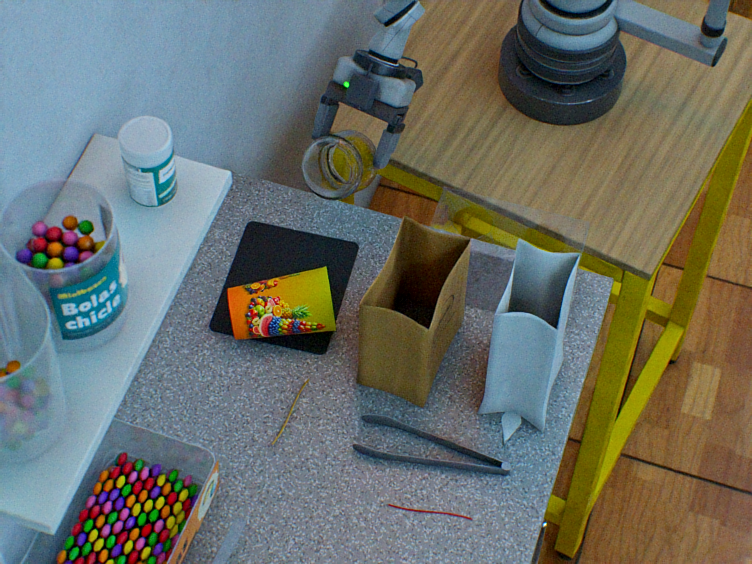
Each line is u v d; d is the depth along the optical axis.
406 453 1.822
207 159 1.980
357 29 2.597
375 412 1.854
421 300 1.936
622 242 1.997
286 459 1.813
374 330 1.777
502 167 2.066
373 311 1.746
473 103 2.132
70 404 1.388
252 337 1.884
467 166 2.065
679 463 2.790
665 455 2.799
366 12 2.628
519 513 1.779
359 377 1.865
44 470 1.348
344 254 1.990
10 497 1.332
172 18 1.713
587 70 2.059
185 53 1.786
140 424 1.835
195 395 1.861
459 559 1.743
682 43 2.012
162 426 1.834
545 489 1.799
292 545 1.748
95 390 1.397
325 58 2.437
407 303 1.949
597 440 2.328
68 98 1.492
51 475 1.345
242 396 1.862
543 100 2.080
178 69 1.778
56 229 1.385
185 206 1.525
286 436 1.831
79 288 1.343
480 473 1.809
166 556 1.722
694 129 2.115
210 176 1.548
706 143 2.100
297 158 2.437
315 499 1.783
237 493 1.785
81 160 1.556
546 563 2.667
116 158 1.558
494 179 2.053
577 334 1.928
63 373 1.407
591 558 2.675
